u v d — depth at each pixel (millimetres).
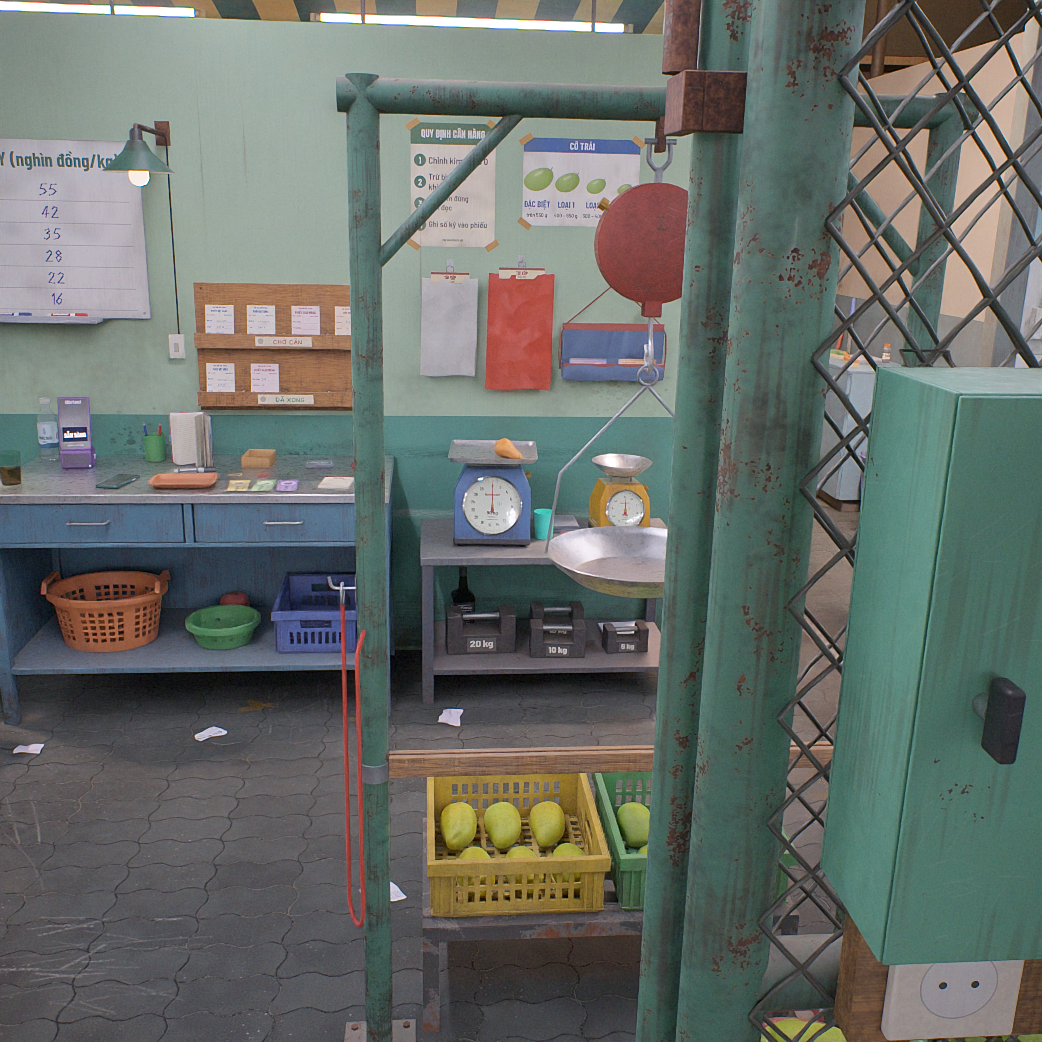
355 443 1842
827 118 559
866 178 571
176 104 3625
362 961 2468
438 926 2193
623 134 3772
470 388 3977
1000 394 504
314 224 3770
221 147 3675
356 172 1711
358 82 1673
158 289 3787
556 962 2479
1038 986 685
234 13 4036
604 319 3947
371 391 1809
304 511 3452
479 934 2202
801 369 595
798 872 2842
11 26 3519
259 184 3718
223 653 3674
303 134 3685
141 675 3960
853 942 674
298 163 3709
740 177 591
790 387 596
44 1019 2272
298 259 3798
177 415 3727
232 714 3668
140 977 2402
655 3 3879
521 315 3882
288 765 3337
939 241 1817
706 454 682
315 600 4125
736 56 617
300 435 3971
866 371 6165
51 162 3624
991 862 573
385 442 4005
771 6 553
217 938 2536
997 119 5413
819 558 5514
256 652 3689
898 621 564
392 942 2535
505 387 3943
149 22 3549
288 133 3680
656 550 2081
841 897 642
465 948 2520
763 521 619
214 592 4082
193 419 3687
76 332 3804
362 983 2398
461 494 3729
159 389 3884
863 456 6060
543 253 3863
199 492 3424
